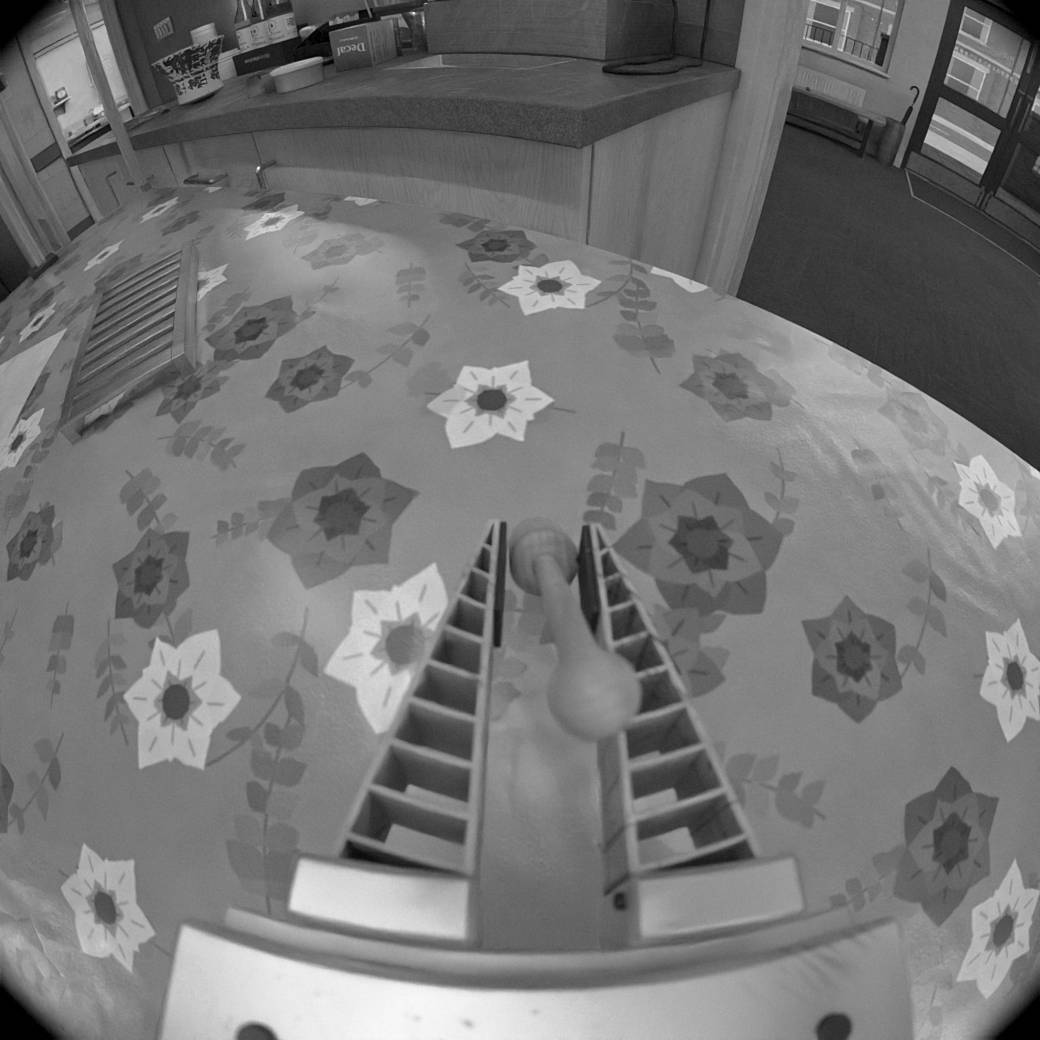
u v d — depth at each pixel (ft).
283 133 1.710
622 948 0.195
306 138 1.685
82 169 3.068
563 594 0.326
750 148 2.278
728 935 0.195
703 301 1.104
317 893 0.186
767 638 0.680
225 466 0.870
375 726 0.630
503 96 1.134
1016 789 0.490
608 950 0.194
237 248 1.376
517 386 0.949
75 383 0.965
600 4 1.370
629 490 0.820
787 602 0.708
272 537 0.786
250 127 1.633
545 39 1.629
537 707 0.644
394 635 0.699
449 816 0.242
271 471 0.859
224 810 0.553
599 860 0.534
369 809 0.251
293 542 0.781
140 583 0.740
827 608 0.699
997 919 0.374
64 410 0.912
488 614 0.362
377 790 0.247
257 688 0.652
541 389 0.943
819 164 8.913
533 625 0.705
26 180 6.713
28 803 0.499
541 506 0.807
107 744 0.584
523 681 0.663
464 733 0.305
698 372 0.968
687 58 1.922
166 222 1.663
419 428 0.899
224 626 0.702
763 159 2.324
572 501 0.811
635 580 0.737
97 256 1.610
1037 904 0.358
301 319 1.105
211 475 0.860
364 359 1.008
